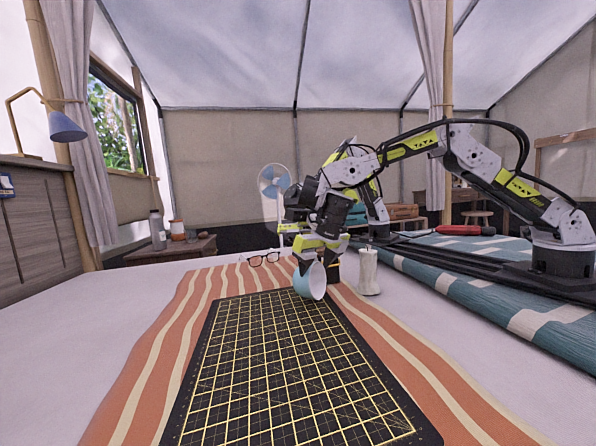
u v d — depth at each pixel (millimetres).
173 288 691
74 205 952
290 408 271
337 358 346
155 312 546
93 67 1328
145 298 632
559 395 265
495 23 1956
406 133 420
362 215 2245
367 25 1807
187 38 1685
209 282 714
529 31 2078
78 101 912
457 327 405
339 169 434
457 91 2657
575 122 2236
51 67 894
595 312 409
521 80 2596
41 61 871
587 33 2090
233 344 398
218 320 481
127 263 1197
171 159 2277
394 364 329
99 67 1340
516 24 1991
